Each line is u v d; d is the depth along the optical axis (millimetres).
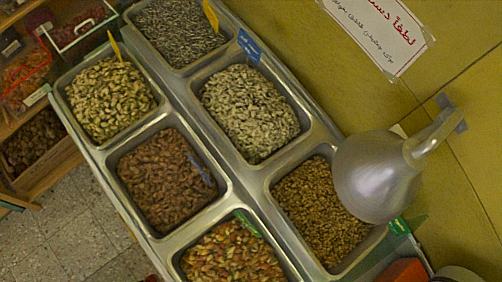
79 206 1705
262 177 734
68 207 1704
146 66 815
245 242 733
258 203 726
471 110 360
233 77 699
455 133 418
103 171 824
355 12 449
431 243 646
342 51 553
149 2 728
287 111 694
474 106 350
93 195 1713
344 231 679
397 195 405
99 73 774
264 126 673
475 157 401
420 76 419
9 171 1444
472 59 310
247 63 740
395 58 444
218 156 767
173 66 720
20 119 995
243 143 691
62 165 1573
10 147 1482
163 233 782
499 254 439
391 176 393
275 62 766
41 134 1484
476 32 285
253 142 684
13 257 1668
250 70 695
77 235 1685
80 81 777
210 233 739
